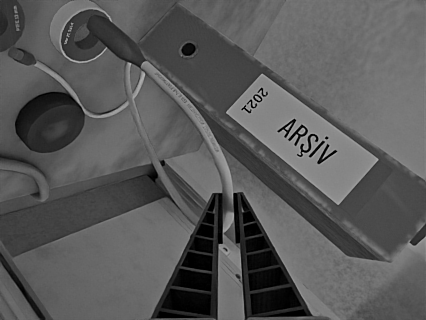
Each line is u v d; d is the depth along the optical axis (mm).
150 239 1952
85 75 364
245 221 160
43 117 330
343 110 562
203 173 728
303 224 627
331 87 566
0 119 323
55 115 339
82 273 1583
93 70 368
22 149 367
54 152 406
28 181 405
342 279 604
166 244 1982
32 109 327
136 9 357
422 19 488
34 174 378
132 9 353
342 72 554
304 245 632
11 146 353
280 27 596
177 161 761
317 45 568
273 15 579
